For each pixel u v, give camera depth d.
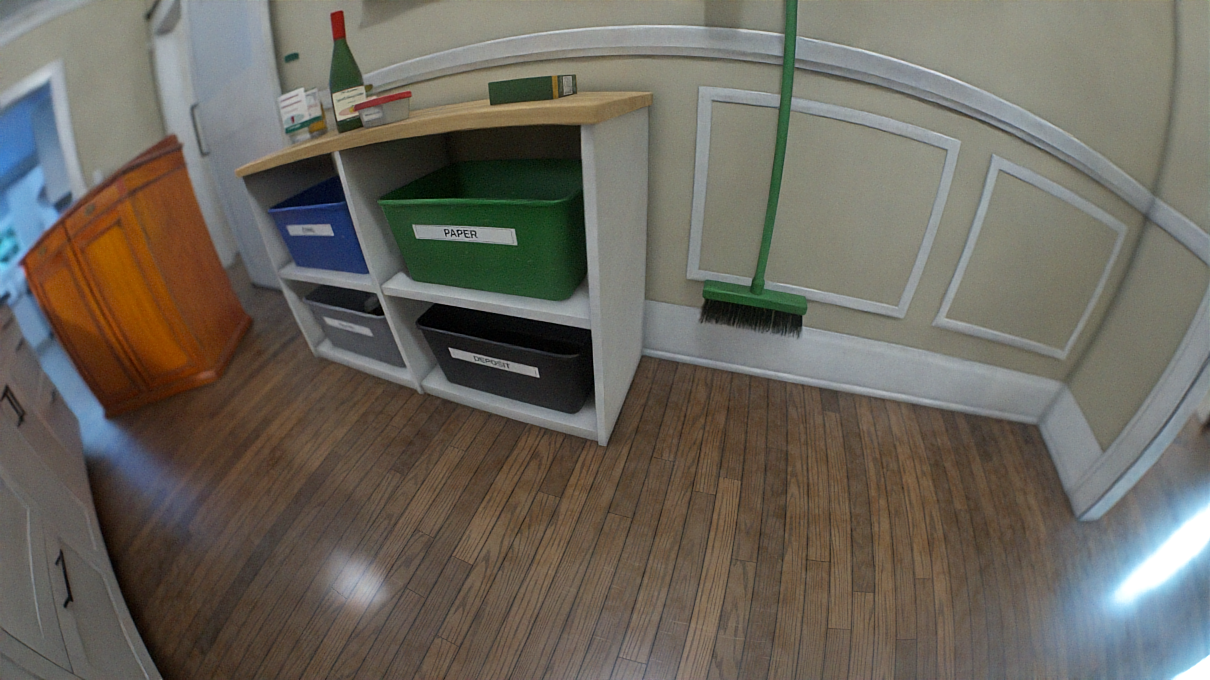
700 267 1.029
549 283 0.763
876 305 0.905
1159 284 0.303
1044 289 0.648
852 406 1.024
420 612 0.621
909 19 0.477
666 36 0.687
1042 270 0.627
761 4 0.587
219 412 1.018
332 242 0.896
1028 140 0.481
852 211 0.796
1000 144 0.533
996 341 0.802
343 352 1.229
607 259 0.701
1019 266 0.661
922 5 0.442
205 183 1.810
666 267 1.063
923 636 0.486
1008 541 0.580
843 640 0.534
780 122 0.676
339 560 0.686
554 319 0.769
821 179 0.782
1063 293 0.617
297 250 0.981
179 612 0.440
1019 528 0.594
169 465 0.792
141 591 0.421
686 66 0.728
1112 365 0.509
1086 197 0.451
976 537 0.623
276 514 0.750
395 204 0.734
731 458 0.922
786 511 0.791
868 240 0.821
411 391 1.131
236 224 1.551
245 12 0.745
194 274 1.071
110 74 0.715
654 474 0.899
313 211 0.837
